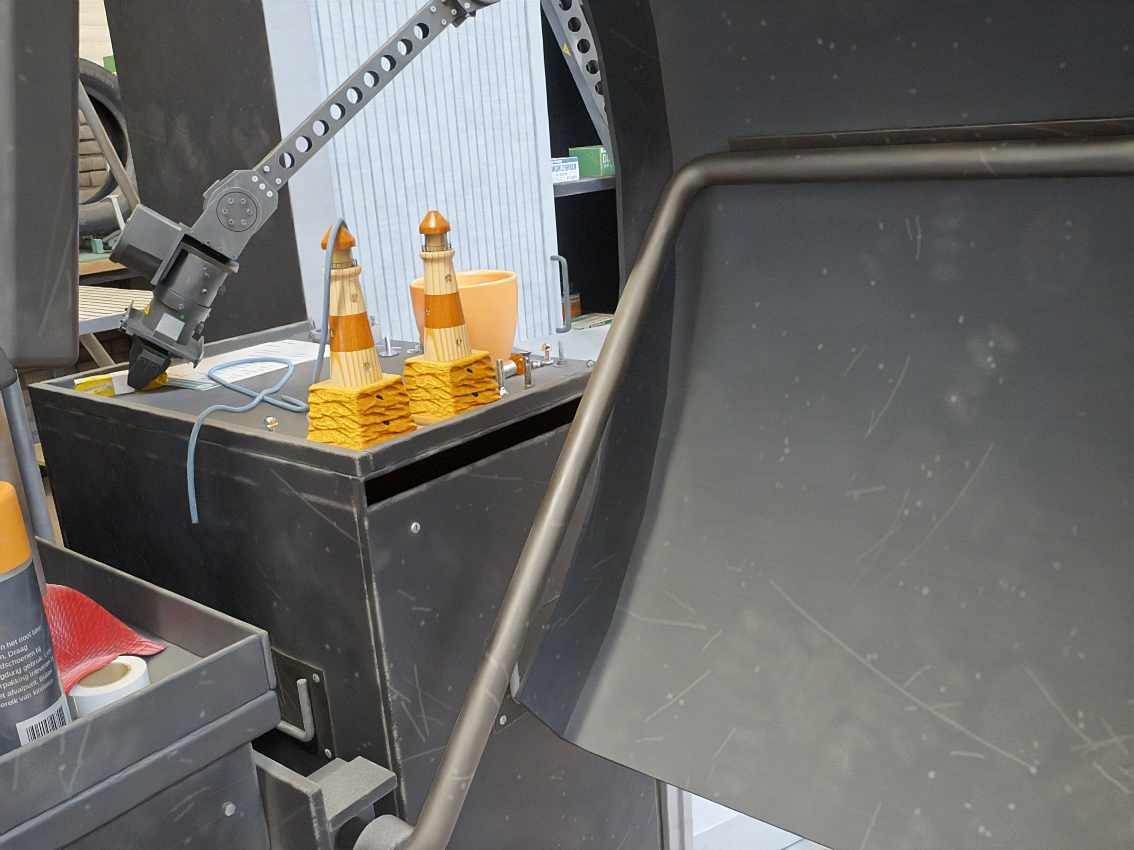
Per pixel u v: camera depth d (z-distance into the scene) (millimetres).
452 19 1191
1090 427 771
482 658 813
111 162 2308
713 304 967
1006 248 795
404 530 869
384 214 1636
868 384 877
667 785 1348
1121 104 720
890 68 806
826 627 863
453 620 931
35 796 637
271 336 1406
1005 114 769
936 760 775
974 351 821
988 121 778
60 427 1148
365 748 928
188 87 1567
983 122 781
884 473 864
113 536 1137
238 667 742
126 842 709
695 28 891
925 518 838
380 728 903
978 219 803
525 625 819
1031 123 748
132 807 691
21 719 641
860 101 831
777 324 927
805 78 851
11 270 681
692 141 938
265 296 1587
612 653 956
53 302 705
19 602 632
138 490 1070
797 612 881
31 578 643
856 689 832
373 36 1574
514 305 1135
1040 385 791
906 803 770
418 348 1287
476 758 792
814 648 862
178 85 1582
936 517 833
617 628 965
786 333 922
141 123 1674
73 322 718
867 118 834
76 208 710
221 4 1464
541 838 1081
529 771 1049
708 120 922
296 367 1233
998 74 760
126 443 1058
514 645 812
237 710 749
